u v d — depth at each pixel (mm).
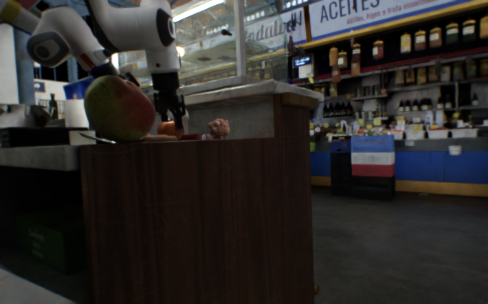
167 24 674
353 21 4250
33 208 1139
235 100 1044
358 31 4245
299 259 1030
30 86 3389
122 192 485
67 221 925
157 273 541
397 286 1673
